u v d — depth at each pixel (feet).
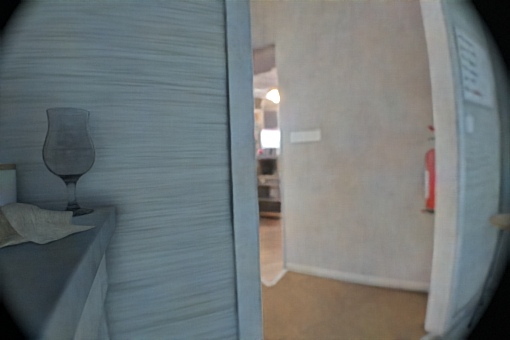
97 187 1.567
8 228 0.819
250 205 1.980
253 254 1.997
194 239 1.837
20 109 1.363
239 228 1.943
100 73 1.560
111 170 1.602
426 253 5.080
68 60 1.474
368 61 5.557
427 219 5.063
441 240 3.694
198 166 1.843
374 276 5.693
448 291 3.532
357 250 5.895
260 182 13.261
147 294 1.698
